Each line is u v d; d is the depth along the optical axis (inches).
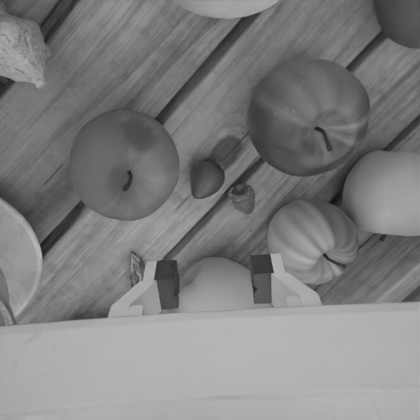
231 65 11.94
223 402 5.71
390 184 12.93
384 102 14.05
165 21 10.94
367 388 5.65
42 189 11.94
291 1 11.68
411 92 14.19
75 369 6.20
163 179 10.49
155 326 6.72
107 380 6.00
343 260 13.33
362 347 6.16
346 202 14.10
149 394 5.77
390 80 13.74
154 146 10.23
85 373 6.13
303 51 12.41
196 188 12.35
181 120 12.22
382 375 5.79
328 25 12.30
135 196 10.48
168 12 10.87
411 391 5.62
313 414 5.51
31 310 13.59
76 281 13.60
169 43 11.20
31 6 9.99
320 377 5.81
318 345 6.22
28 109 10.92
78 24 10.41
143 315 7.00
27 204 12.01
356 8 12.33
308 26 12.13
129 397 5.77
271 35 11.92
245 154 13.36
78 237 12.92
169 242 14.00
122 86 11.32
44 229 12.49
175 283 8.34
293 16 11.87
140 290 7.96
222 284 13.03
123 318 6.96
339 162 11.39
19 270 12.31
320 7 12.00
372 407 5.55
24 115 10.95
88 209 12.64
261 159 14.02
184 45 11.33
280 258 8.48
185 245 14.36
